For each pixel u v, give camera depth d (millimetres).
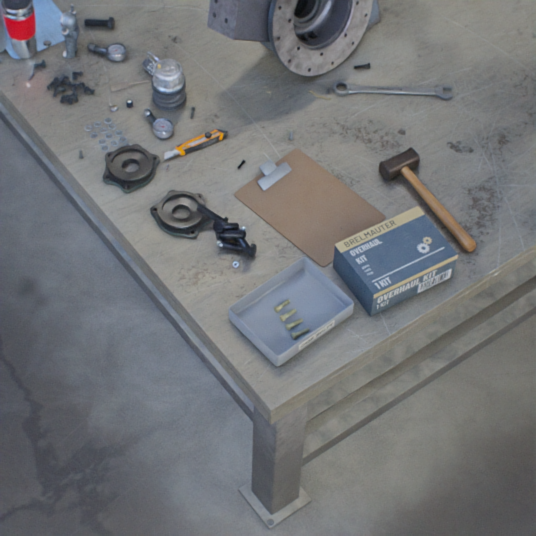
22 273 4249
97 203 3367
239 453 3881
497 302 4222
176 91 3508
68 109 3556
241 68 3661
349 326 3160
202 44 3713
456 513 3782
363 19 3659
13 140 4584
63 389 3997
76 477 3824
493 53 3717
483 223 3355
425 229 3224
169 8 3797
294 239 3307
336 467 3861
